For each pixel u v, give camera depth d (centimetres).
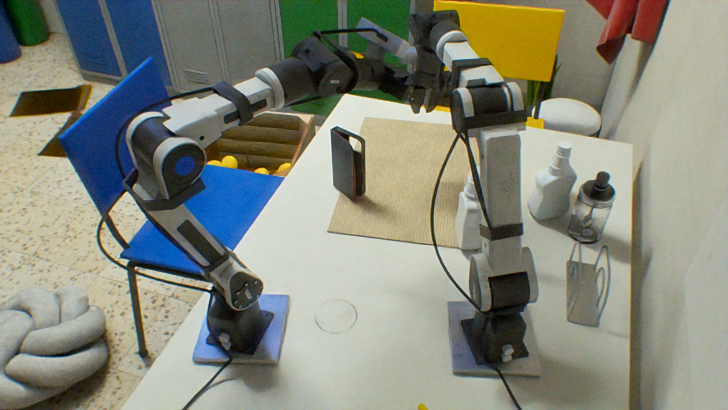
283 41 255.6
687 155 103.9
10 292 205.9
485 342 95.6
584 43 257.1
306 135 223.5
